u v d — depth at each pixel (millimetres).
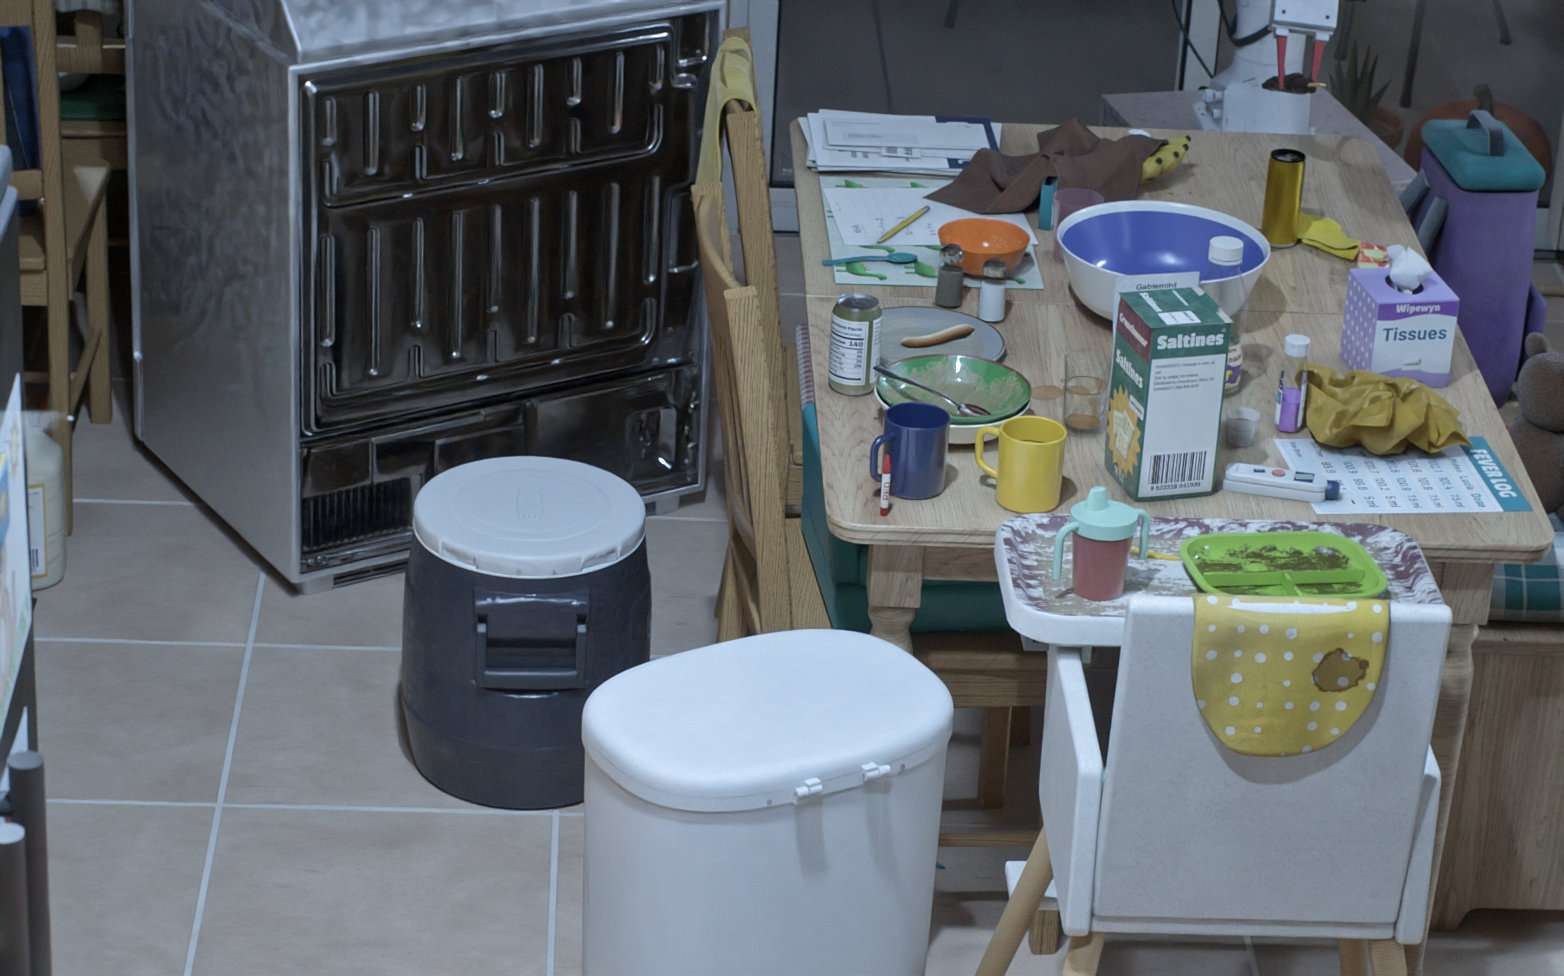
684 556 6281
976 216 5631
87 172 6392
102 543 6216
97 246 6469
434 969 5165
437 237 5941
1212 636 4091
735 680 4602
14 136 6081
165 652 5905
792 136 5891
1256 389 5142
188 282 6158
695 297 6275
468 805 5548
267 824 5473
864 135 5862
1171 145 5767
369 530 6102
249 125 5835
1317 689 4129
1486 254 5714
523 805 5533
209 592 6086
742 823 4433
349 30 5719
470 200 5946
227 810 5501
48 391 6716
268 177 5813
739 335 4828
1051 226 5609
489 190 5958
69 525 6222
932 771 4574
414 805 5540
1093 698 5927
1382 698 4156
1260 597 4101
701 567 6250
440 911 5293
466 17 5812
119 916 5240
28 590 3002
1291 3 5732
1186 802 4227
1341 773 4211
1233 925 4333
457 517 5453
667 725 4497
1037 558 4616
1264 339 5292
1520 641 5171
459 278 5997
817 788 4436
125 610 6018
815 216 5607
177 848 5403
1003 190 5712
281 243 5820
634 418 6323
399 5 5770
